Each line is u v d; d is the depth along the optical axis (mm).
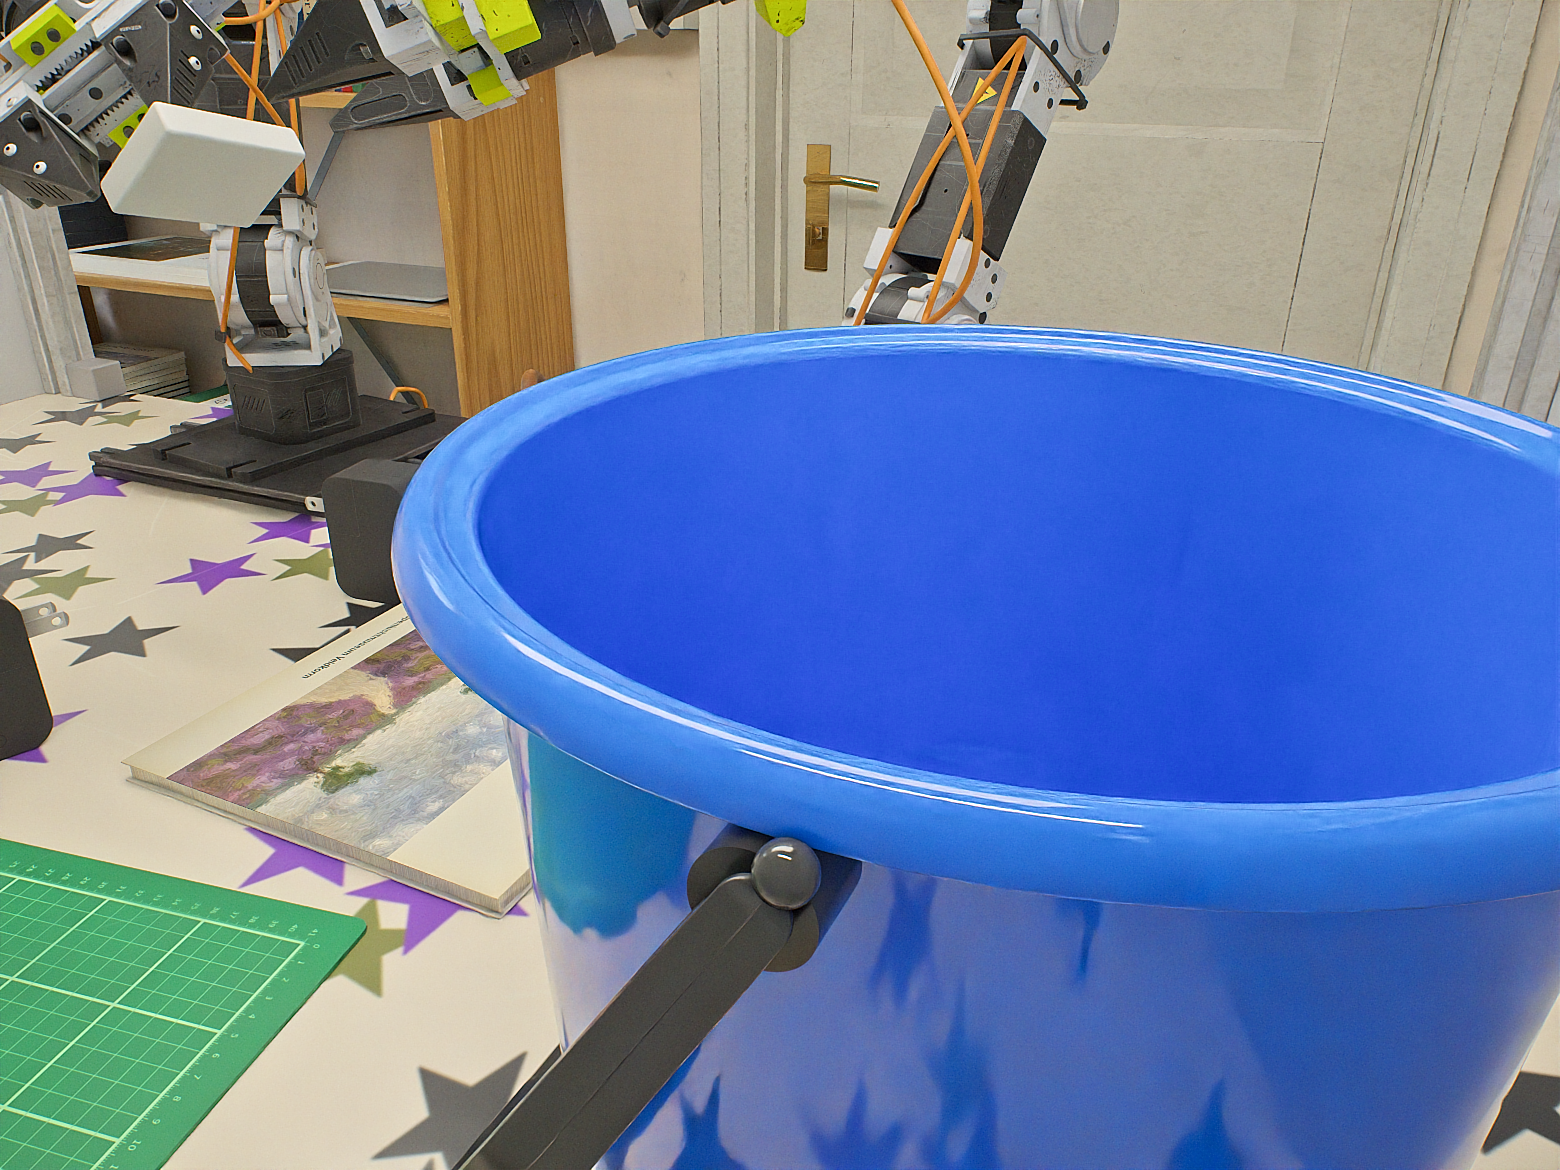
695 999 142
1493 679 276
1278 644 344
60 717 641
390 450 994
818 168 1802
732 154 1727
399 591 197
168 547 861
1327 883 127
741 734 144
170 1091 410
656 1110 213
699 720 147
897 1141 179
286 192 912
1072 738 401
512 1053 430
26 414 1165
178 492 967
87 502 943
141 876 516
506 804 553
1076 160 1655
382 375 2181
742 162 1725
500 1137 159
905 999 164
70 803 569
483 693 167
